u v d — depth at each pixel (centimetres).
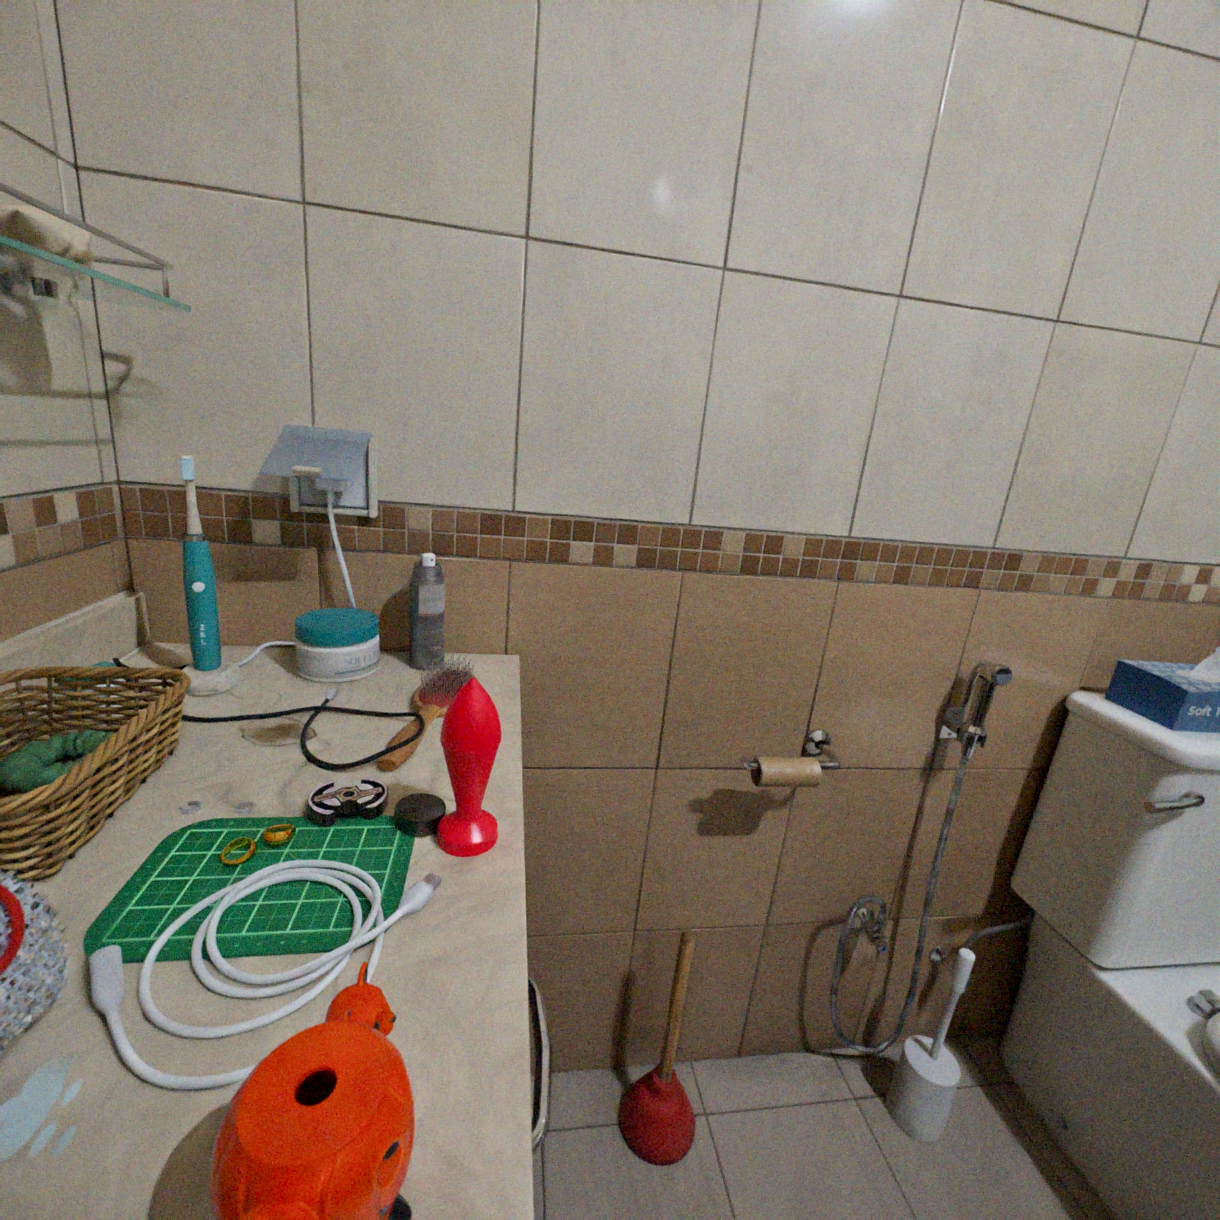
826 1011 119.5
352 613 76.3
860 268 78.5
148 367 69.5
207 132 64.1
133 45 61.1
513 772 56.8
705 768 98.2
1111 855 94.7
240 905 38.5
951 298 81.5
